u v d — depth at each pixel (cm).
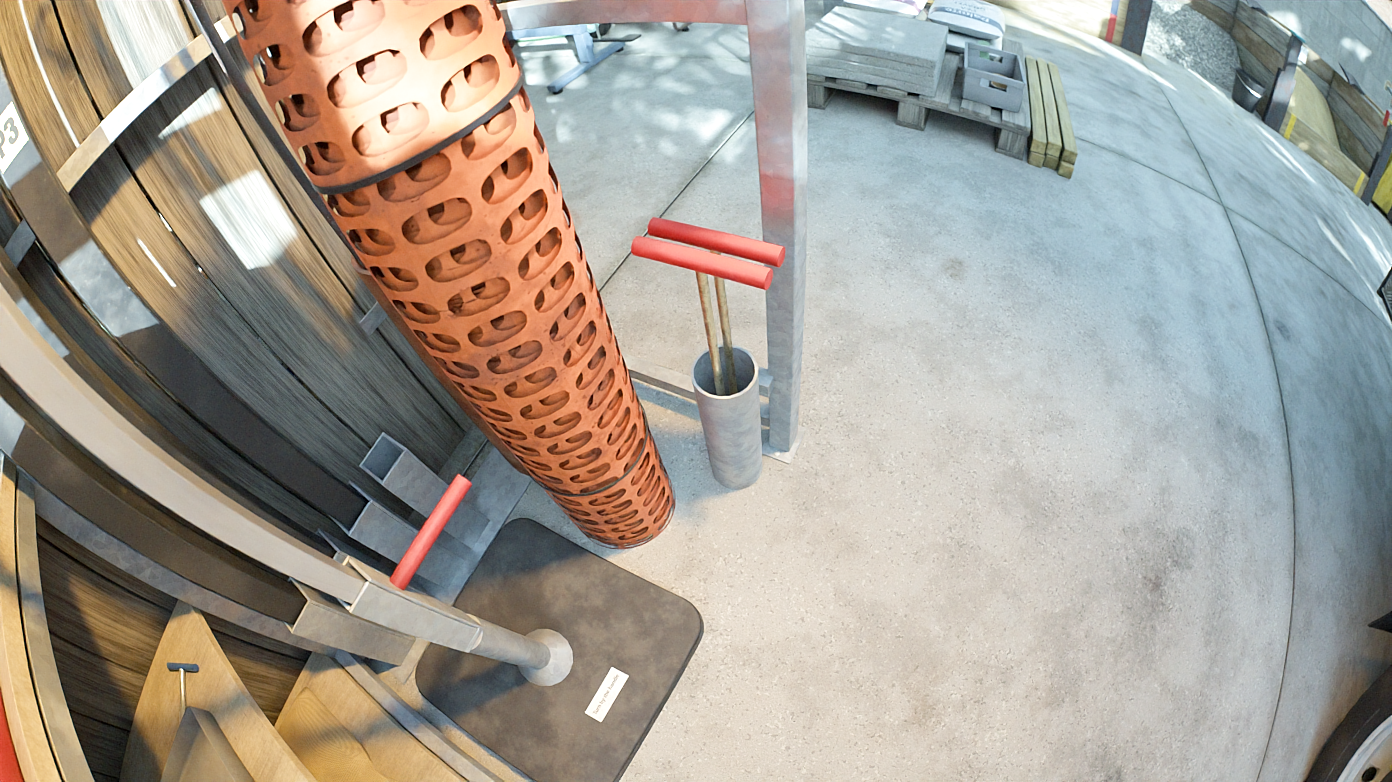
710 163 153.9
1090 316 105.0
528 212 39.8
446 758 61.6
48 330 19.7
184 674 37.5
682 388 97.3
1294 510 63.1
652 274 128.3
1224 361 90.5
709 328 62.1
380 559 87.7
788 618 79.6
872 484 91.1
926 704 67.2
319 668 69.4
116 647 32.8
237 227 47.9
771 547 87.1
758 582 83.9
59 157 19.7
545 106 197.6
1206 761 41.9
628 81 200.6
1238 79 174.7
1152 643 61.6
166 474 19.3
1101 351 99.1
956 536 82.9
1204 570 65.5
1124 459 83.8
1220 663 53.0
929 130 155.9
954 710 65.6
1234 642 54.0
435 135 29.1
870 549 84.3
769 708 71.2
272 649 63.9
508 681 73.4
